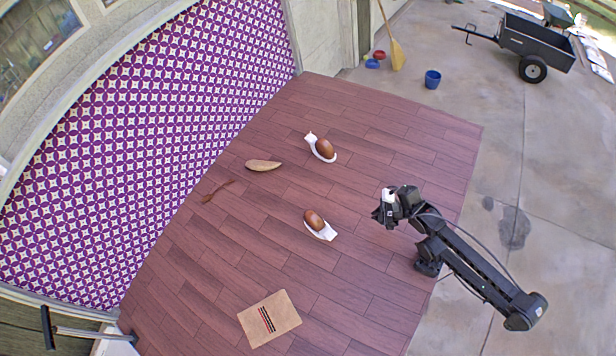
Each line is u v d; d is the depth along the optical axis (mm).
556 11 3420
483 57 3096
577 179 2062
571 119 2498
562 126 2432
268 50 1256
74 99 453
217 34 914
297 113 1379
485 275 587
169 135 912
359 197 1103
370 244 996
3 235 287
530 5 4231
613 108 2667
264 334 811
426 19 3692
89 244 649
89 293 658
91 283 668
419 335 1502
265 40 1198
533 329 1435
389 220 825
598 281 1536
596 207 1891
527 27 2825
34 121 469
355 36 2558
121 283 830
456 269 726
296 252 985
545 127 2417
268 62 1301
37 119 481
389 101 1405
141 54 643
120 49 542
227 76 1085
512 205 1958
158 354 733
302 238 1014
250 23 1049
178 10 663
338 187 1131
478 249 1788
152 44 665
